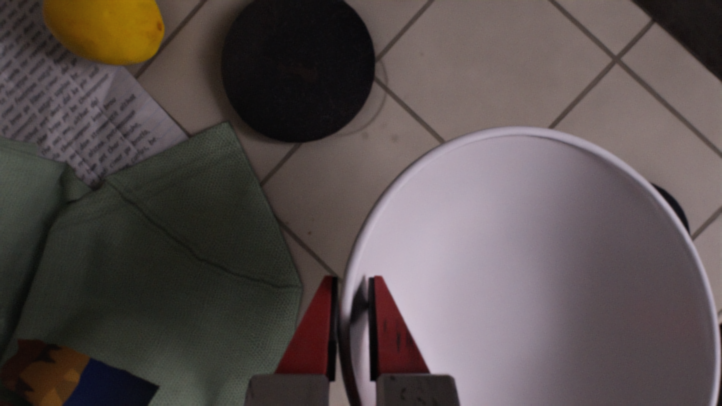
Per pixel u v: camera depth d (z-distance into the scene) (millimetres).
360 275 159
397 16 288
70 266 288
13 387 270
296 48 277
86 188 290
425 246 200
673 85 279
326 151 292
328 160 292
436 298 208
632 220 192
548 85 284
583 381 200
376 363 138
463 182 191
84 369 271
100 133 300
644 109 281
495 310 211
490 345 208
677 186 280
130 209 293
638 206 188
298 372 122
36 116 303
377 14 289
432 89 288
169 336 296
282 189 294
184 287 286
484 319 210
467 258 213
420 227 193
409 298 198
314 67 277
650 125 281
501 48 285
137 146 299
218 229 292
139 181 296
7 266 279
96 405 266
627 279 200
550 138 177
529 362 208
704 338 177
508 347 209
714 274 280
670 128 280
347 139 292
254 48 280
